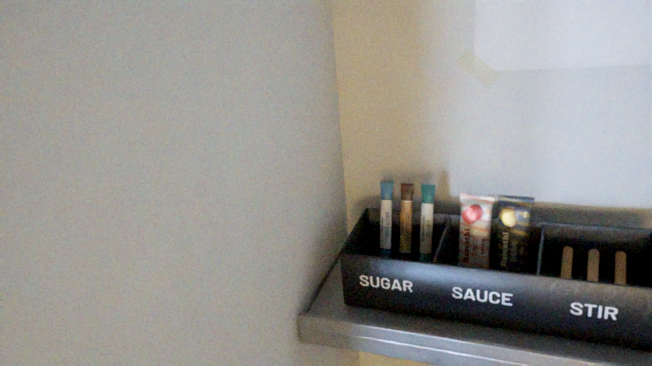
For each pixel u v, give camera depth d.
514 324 0.671
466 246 0.750
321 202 0.767
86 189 0.383
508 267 0.738
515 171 0.755
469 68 0.719
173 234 0.473
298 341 0.734
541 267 0.721
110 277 0.411
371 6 0.725
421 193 0.812
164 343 0.475
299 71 0.669
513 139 0.739
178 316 0.489
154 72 0.436
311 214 0.739
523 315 0.663
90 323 0.398
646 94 0.672
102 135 0.392
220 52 0.515
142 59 0.423
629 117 0.687
